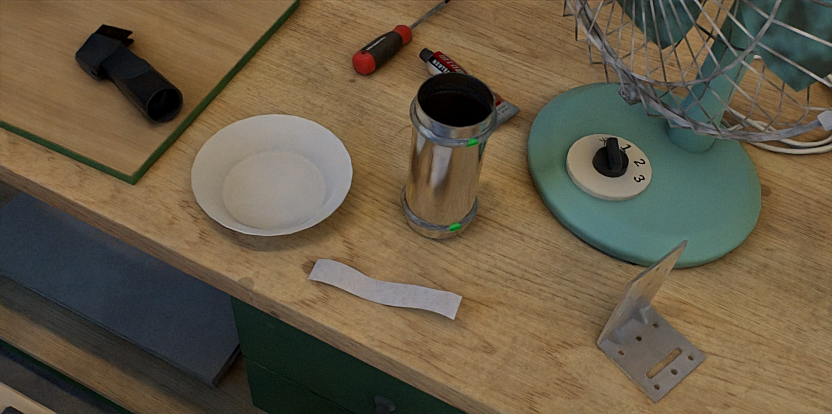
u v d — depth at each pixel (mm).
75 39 745
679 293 629
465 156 564
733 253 658
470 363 577
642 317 604
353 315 595
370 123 721
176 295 1261
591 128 690
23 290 1286
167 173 668
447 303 585
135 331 1217
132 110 694
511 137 723
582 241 654
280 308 605
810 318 623
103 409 1335
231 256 620
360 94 744
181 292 1265
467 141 548
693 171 665
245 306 690
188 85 718
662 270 557
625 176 653
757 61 816
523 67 784
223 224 604
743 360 595
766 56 463
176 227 634
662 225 631
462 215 628
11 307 1265
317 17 809
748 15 464
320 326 594
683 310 619
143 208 643
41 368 1373
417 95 555
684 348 595
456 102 596
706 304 624
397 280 617
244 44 758
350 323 591
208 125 705
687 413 565
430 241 643
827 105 781
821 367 596
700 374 585
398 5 831
